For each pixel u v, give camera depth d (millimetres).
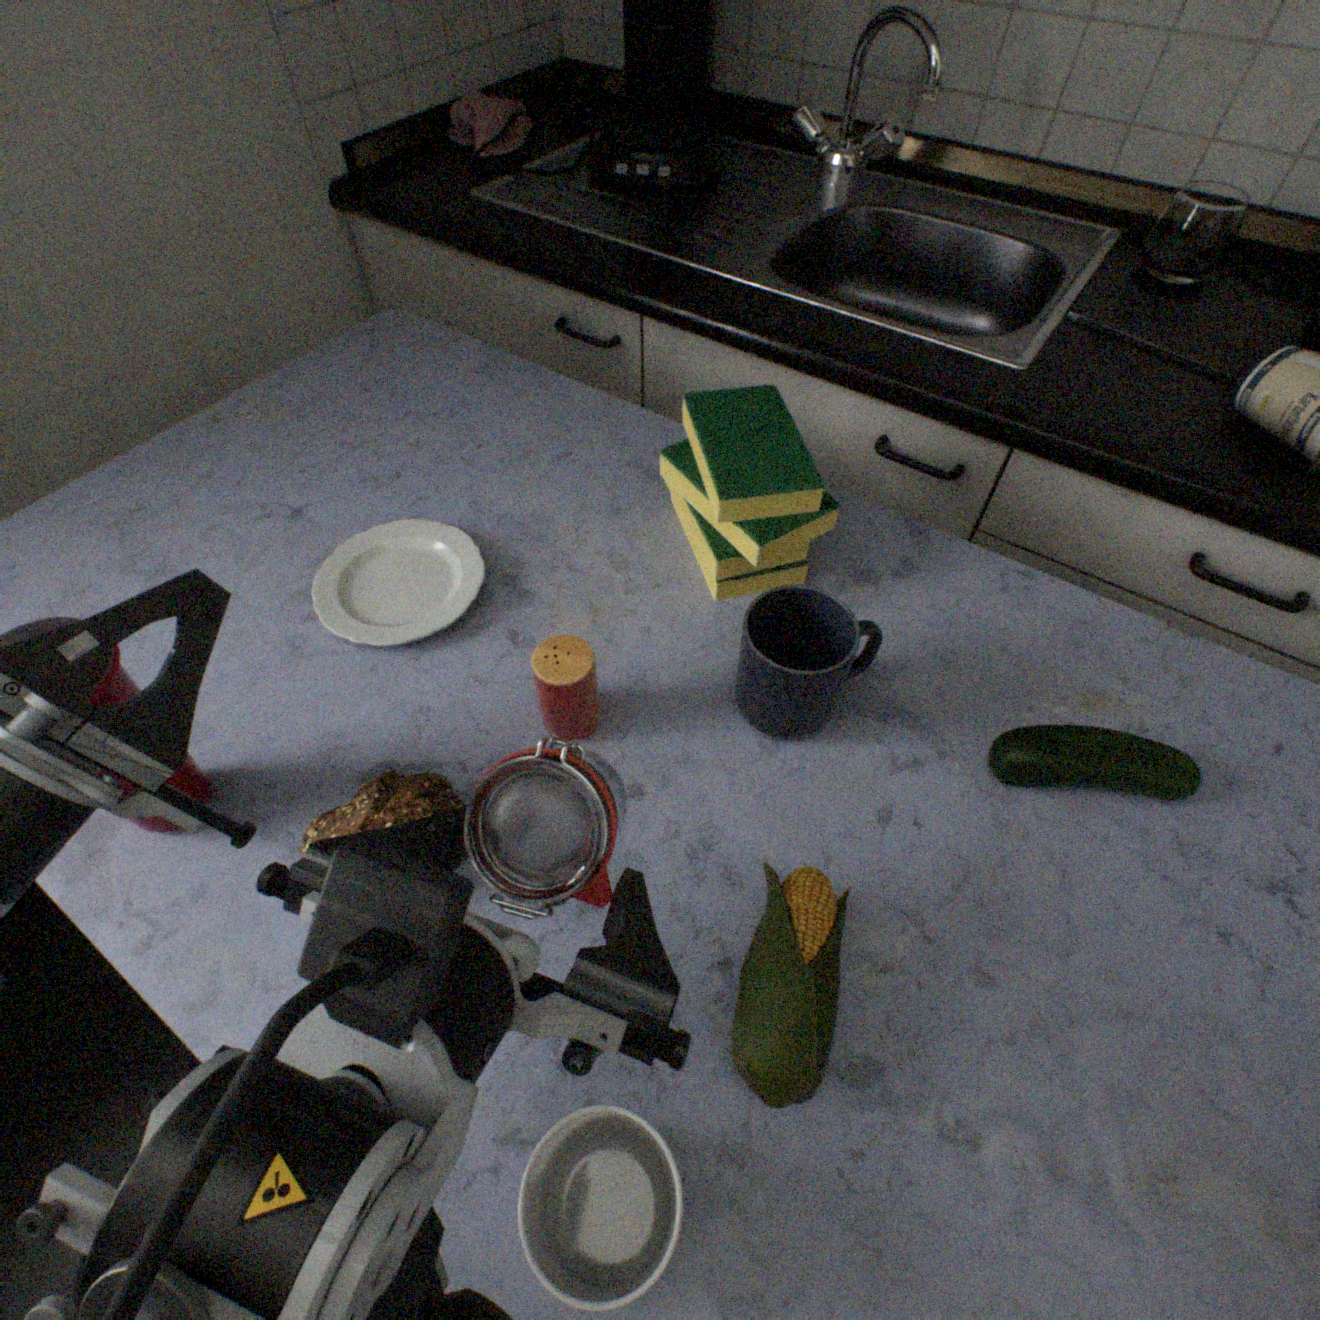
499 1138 434
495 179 1166
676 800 567
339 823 522
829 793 570
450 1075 215
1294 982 484
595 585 706
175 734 334
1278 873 528
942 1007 476
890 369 835
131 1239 155
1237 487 706
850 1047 462
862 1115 440
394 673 643
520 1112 442
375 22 1124
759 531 621
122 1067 1164
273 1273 152
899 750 593
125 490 796
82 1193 164
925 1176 421
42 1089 1146
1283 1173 421
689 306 930
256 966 494
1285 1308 386
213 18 964
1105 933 504
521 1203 336
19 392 976
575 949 500
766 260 1006
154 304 1059
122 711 322
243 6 985
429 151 1253
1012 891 522
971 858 537
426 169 1204
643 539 744
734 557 651
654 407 1090
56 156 899
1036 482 820
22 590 707
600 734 604
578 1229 400
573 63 1423
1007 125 1101
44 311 959
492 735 604
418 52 1200
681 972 490
